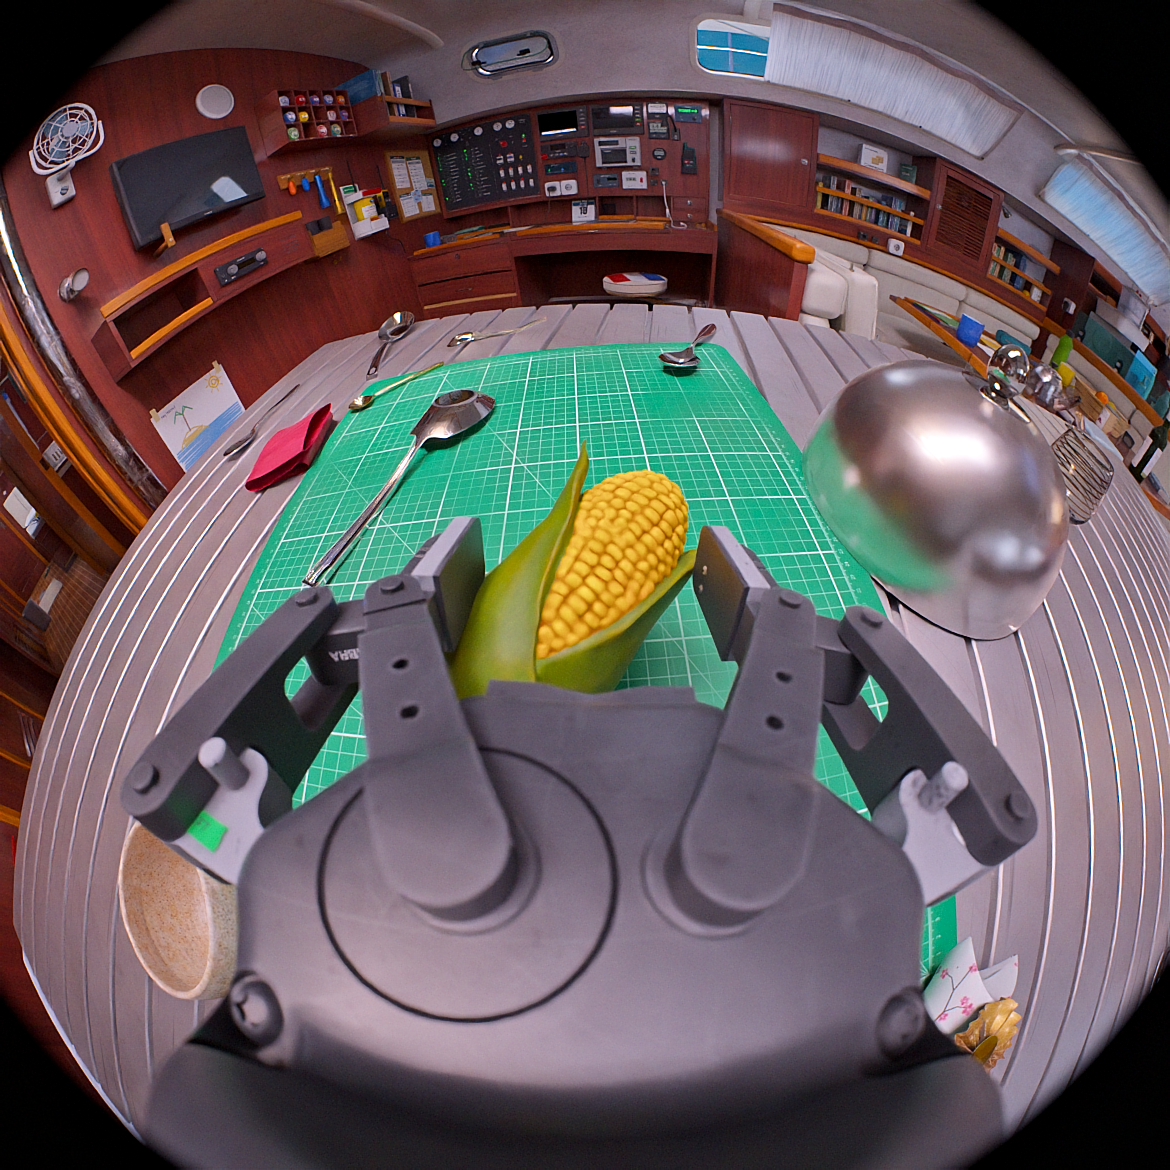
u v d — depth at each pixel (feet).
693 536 0.758
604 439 0.969
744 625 0.270
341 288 3.795
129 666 0.722
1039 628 0.522
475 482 0.918
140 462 1.867
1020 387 0.390
